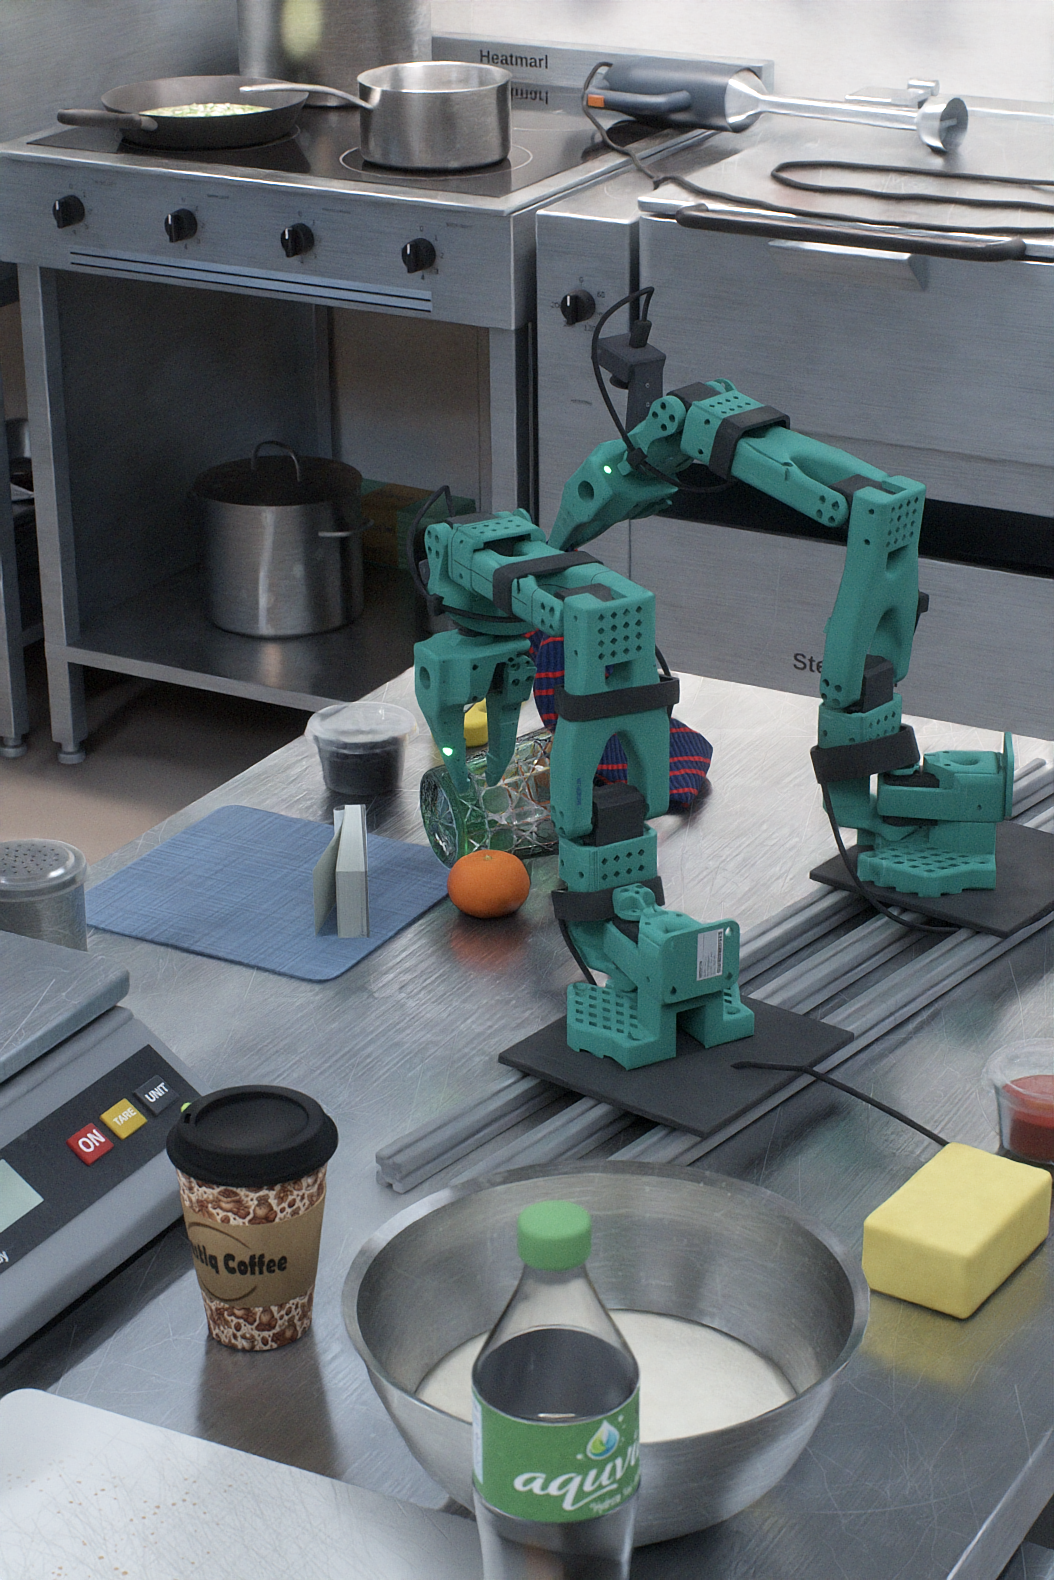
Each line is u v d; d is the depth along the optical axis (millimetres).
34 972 1749
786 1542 1453
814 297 3783
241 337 4881
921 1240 1618
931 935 2031
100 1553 1432
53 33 4410
